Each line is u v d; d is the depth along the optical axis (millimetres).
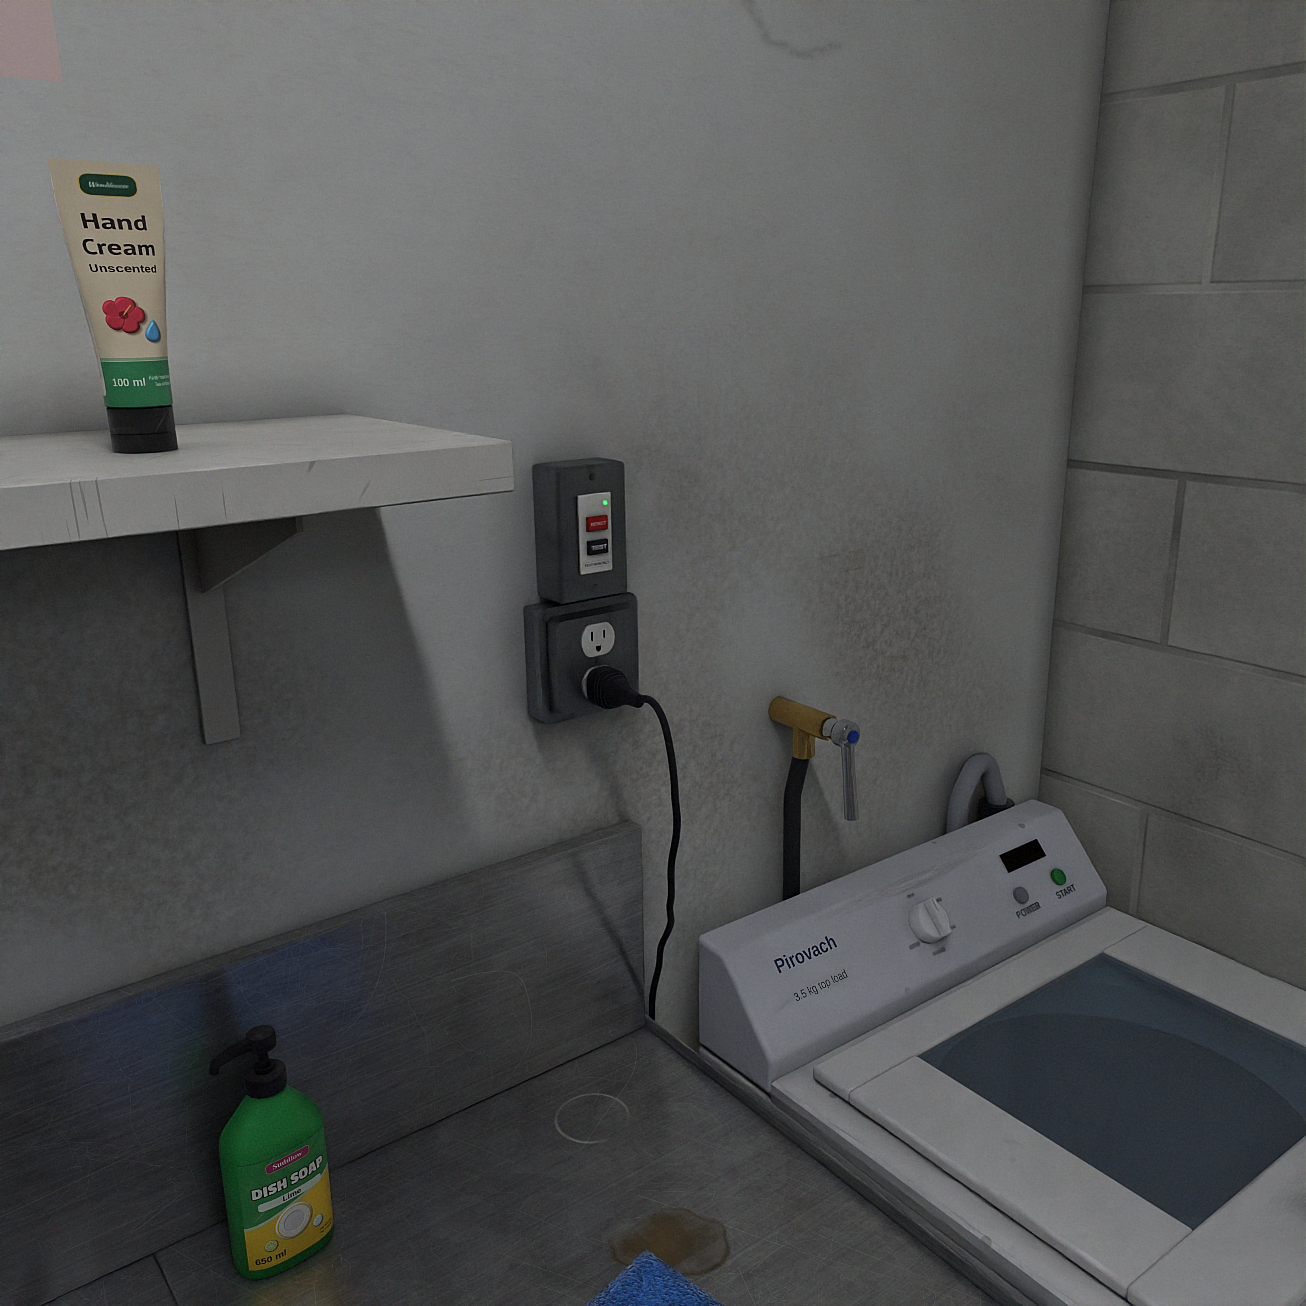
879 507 1258
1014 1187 952
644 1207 957
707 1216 946
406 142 866
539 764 1062
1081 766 1506
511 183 922
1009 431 1362
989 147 1237
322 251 846
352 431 761
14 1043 821
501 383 955
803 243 1114
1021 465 1389
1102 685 1460
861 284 1170
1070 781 1523
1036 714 1523
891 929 1237
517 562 1001
